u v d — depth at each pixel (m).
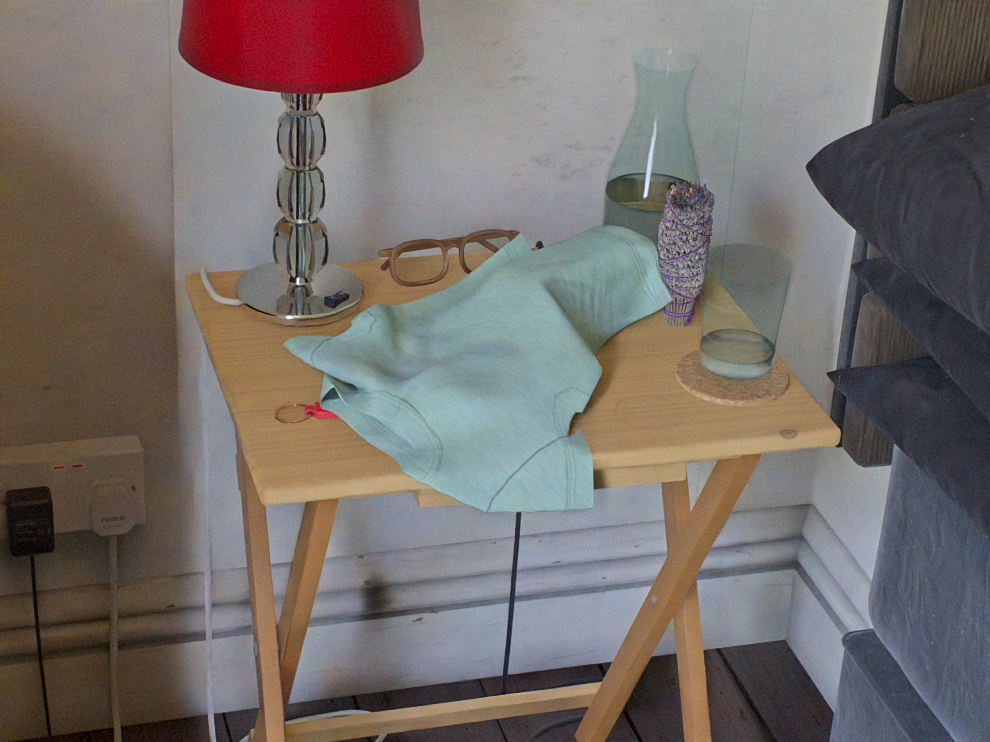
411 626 2.344
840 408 1.869
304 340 1.825
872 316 1.790
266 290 1.898
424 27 2.043
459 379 1.730
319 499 1.661
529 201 2.161
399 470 1.676
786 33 2.149
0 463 2.106
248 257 2.108
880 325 1.786
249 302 1.880
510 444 1.699
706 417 1.770
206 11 1.726
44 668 2.244
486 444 1.697
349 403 1.733
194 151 2.041
